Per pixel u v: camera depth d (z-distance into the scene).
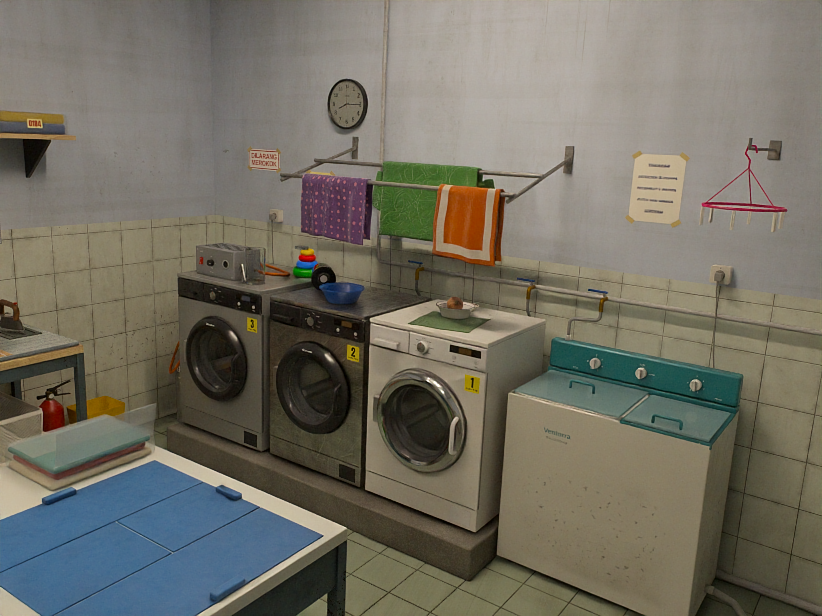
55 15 3.676
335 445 3.490
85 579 1.626
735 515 3.093
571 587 3.032
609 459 2.807
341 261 4.129
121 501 1.962
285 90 4.166
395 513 3.256
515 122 3.382
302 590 1.780
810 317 2.812
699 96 2.913
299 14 4.018
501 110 3.413
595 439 2.827
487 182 3.211
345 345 3.351
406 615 2.807
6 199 3.622
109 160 4.031
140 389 4.439
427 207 3.352
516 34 3.312
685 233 3.025
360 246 4.032
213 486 2.062
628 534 2.812
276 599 1.705
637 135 3.074
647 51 2.999
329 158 3.774
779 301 2.864
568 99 3.220
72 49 3.770
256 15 4.202
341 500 3.384
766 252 2.863
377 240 3.905
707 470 2.601
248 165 4.430
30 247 3.755
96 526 1.838
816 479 2.893
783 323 2.869
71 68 3.781
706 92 2.896
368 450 3.372
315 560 1.803
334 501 3.411
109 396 4.272
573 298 3.354
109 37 3.921
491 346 2.942
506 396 3.132
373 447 3.351
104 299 4.142
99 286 4.104
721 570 3.166
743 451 3.032
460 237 2.995
